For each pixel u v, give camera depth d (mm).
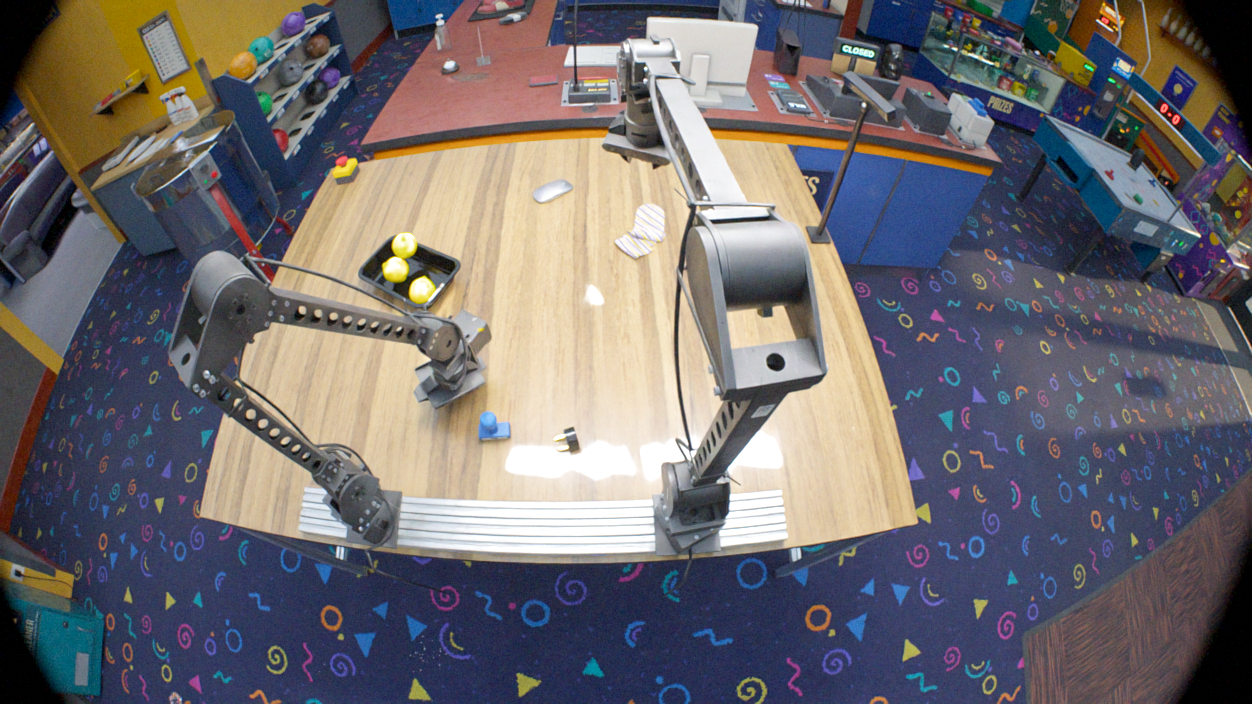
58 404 1788
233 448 866
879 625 1416
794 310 381
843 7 2472
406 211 1274
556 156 1395
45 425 1680
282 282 1141
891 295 2266
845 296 1106
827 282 1129
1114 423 1791
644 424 929
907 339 2116
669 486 653
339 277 1142
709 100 1542
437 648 1397
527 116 1525
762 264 345
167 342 2099
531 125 1522
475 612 1483
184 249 1643
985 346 2096
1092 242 2157
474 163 1388
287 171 2711
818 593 1510
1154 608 1133
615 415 940
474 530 782
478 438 910
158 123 1989
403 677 1321
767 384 342
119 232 2628
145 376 1960
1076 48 3749
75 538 1325
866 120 1576
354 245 1206
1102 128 3261
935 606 1426
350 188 1356
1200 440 1626
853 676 1317
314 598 1446
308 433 900
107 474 1585
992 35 3062
